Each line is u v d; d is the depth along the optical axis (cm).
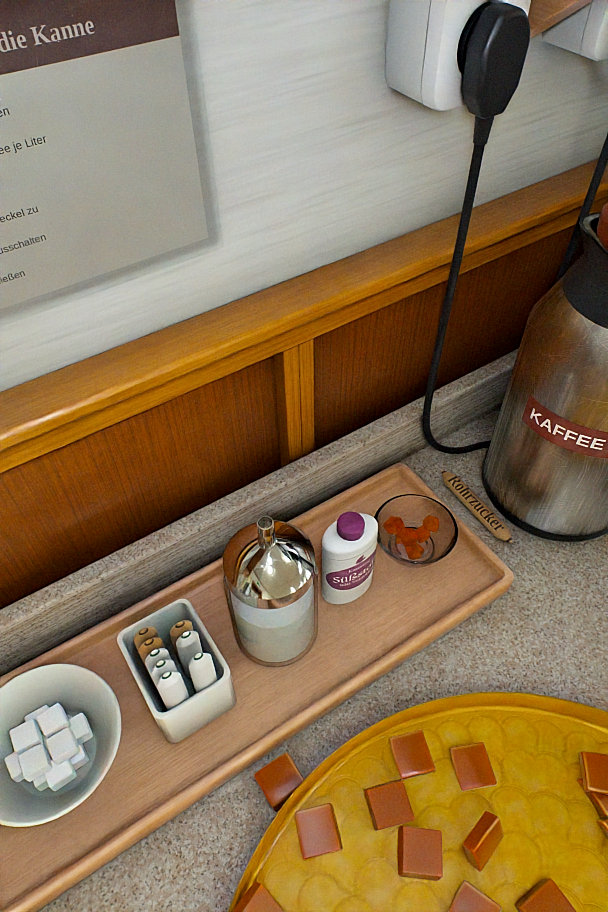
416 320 58.6
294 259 47.0
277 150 40.6
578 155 57.4
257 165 40.5
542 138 53.4
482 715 48.9
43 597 49.8
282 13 35.4
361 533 48.4
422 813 44.8
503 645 53.0
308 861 43.1
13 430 38.3
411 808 44.0
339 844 42.8
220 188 40.1
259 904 40.1
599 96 53.9
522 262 62.0
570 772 46.3
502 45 36.5
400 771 45.6
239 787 46.4
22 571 51.2
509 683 50.9
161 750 47.4
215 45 34.6
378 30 39.2
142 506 54.2
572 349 45.9
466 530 57.6
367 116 42.6
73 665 47.0
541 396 49.6
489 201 54.3
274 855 43.3
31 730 44.2
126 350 42.7
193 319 44.7
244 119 38.1
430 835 42.9
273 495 56.8
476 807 45.0
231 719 48.7
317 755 47.7
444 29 36.1
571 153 56.6
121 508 52.9
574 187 55.5
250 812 45.4
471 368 69.4
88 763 45.9
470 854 41.4
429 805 45.1
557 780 46.0
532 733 48.1
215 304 45.6
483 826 41.8
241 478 59.3
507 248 56.5
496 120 49.2
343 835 44.0
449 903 41.4
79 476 48.1
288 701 49.5
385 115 43.4
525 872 42.5
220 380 49.8
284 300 45.9
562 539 58.3
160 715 43.6
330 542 48.7
